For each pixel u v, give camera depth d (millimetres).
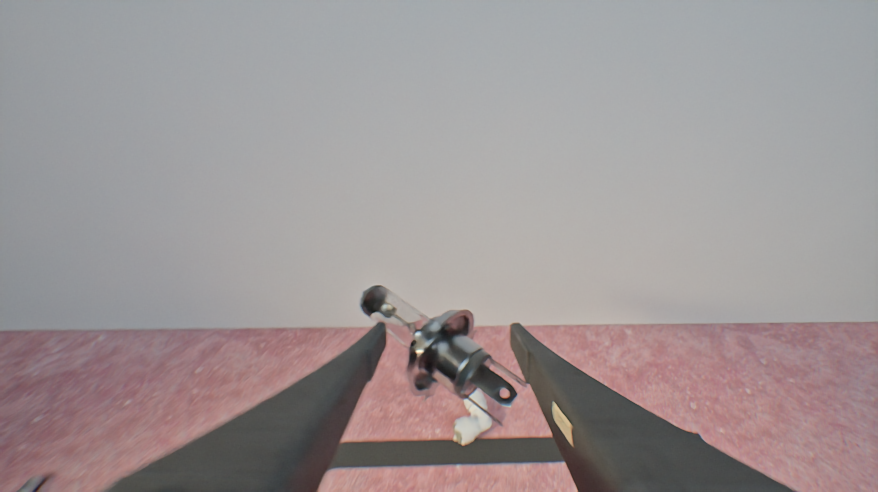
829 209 354
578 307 442
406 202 332
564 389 83
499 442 333
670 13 240
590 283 414
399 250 370
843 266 410
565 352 427
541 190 328
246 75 256
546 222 353
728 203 345
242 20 234
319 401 78
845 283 429
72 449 319
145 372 388
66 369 389
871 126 298
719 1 236
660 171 319
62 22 231
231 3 228
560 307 441
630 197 337
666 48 254
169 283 390
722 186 332
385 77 260
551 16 239
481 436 338
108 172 302
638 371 406
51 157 291
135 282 387
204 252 363
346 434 336
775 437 344
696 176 324
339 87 263
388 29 240
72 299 402
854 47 258
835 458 328
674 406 369
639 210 347
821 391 389
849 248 391
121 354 408
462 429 320
